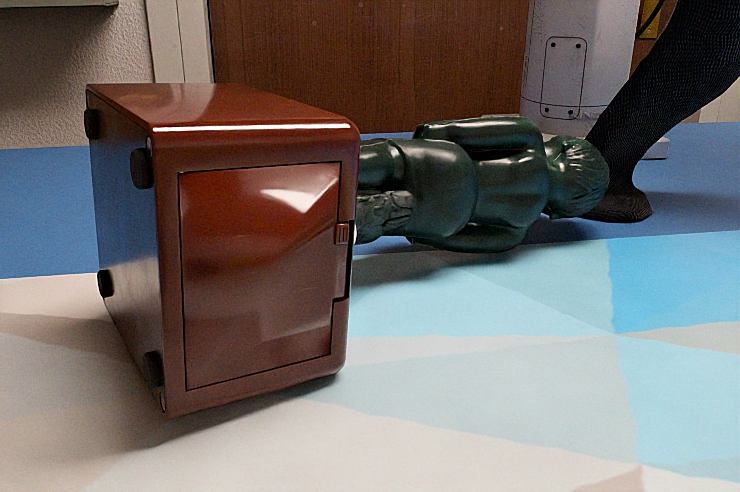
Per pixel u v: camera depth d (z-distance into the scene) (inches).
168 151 6.69
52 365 9.63
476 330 10.61
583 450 7.86
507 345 10.17
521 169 12.36
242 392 8.30
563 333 10.51
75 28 36.64
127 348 9.56
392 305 11.45
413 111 46.62
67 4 32.08
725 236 14.54
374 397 8.90
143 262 7.78
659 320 10.90
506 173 12.41
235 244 7.51
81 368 9.56
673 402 8.75
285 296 8.16
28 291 11.96
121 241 8.79
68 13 36.26
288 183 7.63
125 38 37.36
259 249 7.72
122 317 9.53
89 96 9.45
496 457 7.76
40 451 7.83
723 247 13.93
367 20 43.47
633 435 8.11
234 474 7.49
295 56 43.53
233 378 8.18
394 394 8.97
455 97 46.79
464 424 8.35
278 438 8.09
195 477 7.44
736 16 13.99
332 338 8.83
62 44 36.84
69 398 8.86
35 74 37.19
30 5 31.77
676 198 17.23
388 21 43.76
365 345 10.18
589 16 19.54
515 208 12.62
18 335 10.45
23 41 36.38
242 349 8.07
